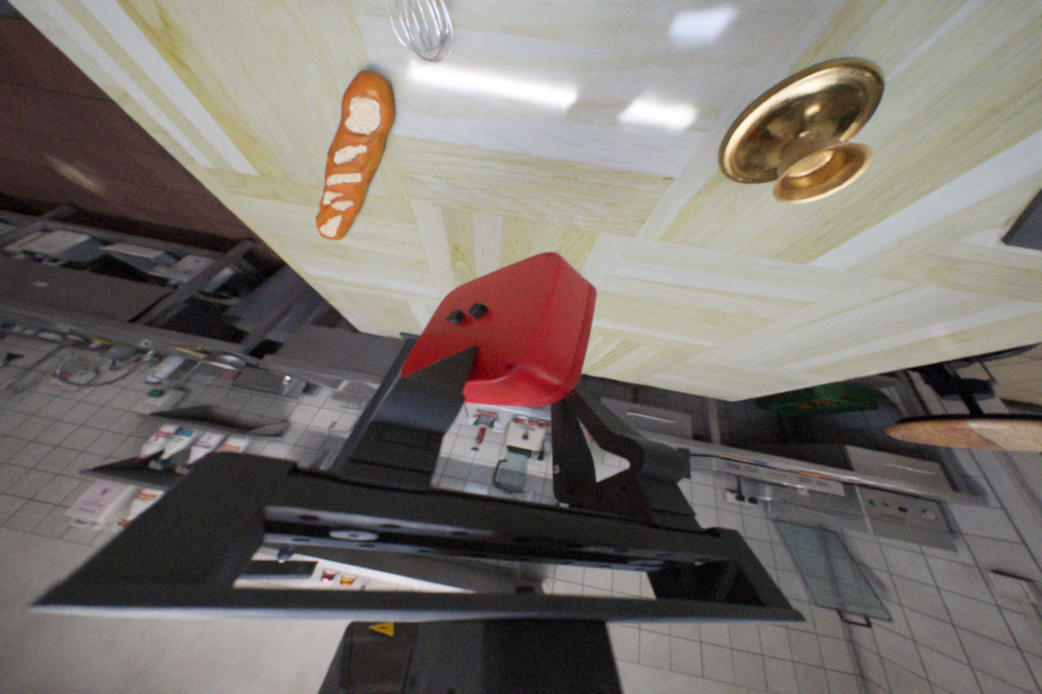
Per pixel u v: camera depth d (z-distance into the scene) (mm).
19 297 1224
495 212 310
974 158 190
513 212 305
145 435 1561
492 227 332
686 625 1331
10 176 1461
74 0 202
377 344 1247
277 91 234
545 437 1730
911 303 320
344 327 2047
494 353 125
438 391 74
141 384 1707
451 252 390
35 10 213
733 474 1187
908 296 311
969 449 1213
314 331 1254
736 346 483
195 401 1681
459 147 250
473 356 123
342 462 577
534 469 1642
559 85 195
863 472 1145
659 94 190
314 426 1664
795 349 457
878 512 1157
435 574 1229
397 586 1317
